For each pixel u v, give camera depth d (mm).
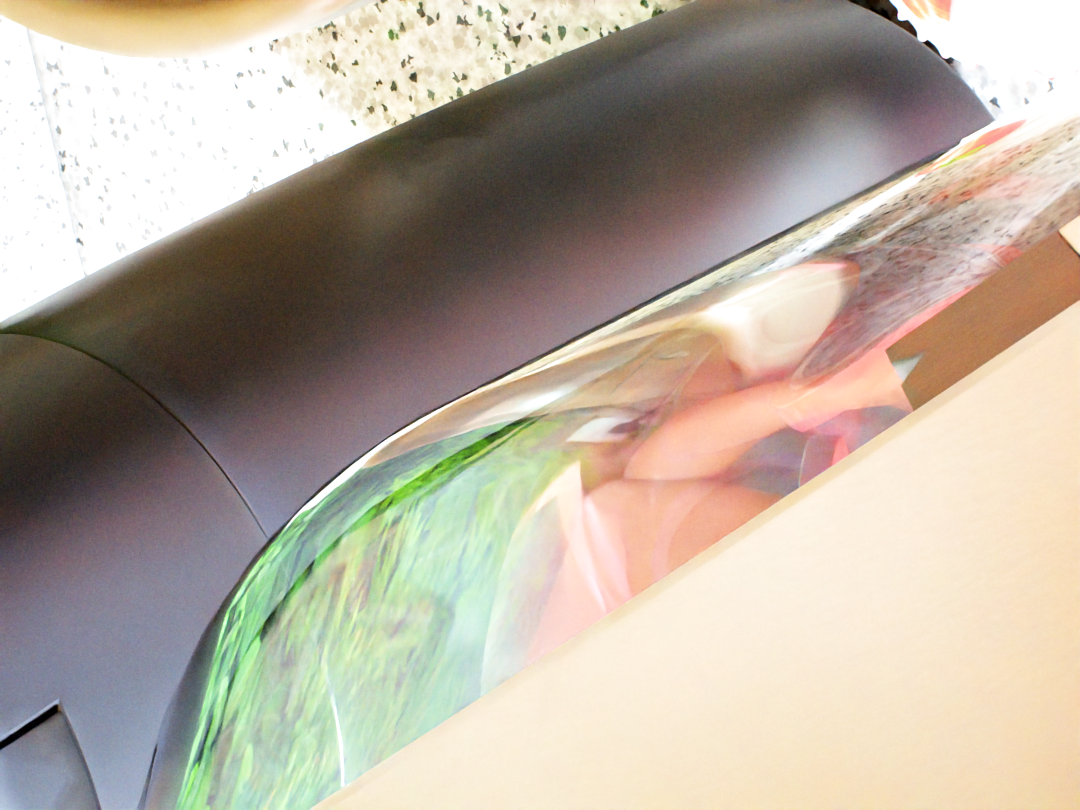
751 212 505
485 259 468
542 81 531
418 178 485
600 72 533
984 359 110
